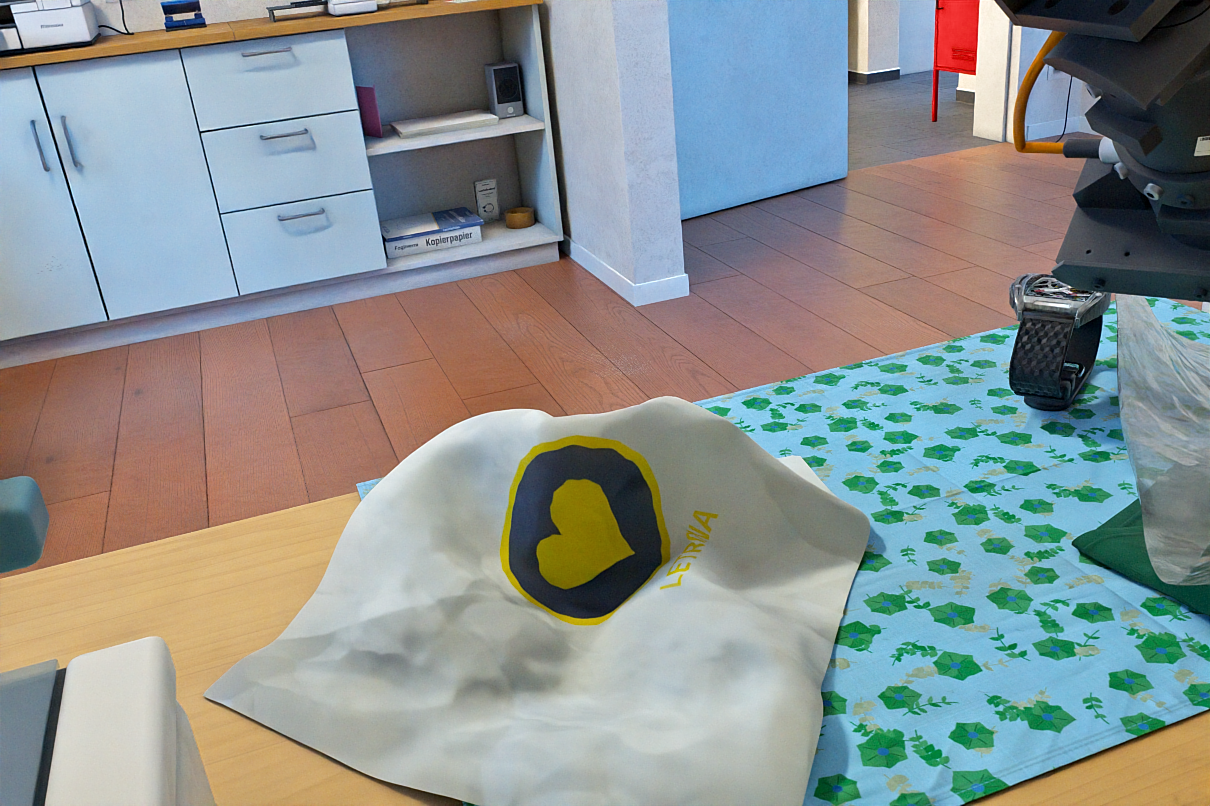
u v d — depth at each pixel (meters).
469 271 3.325
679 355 2.603
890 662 0.373
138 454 2.364
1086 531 0.435
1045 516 0.448
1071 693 0.351
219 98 2.867
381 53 3.363
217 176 2.935
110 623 0.441
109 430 2.501
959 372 0.587
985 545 0.433
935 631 0.386
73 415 2.605
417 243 3.307
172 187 2.906
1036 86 4.286
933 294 2.829
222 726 0.376
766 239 3.425
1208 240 0.395
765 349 2.588
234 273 3.111
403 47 3.379
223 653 0.415
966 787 0.318
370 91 3.185
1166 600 0.390
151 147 2.852
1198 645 0.366
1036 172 3.883
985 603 0.398
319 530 0.495
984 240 3.211
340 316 3.108
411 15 2.935
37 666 0.418
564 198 3.387
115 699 0.259
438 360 2.718
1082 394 0.549
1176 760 0.322
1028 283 0.533
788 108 3.794
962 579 0.413
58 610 0.453
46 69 2.705
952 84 5.720
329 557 0.473
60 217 2.837
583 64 2.933
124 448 2.400
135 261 2.941
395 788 0.341
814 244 3.329
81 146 2.794
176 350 2.968
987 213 3.466
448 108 3.496
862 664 0.373
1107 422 0.519
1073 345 0.580
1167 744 0.328
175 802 0.252
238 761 0.359
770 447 0.527
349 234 3.116
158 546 0.495
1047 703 0.347
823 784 0.324
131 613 0.446
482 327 2.913
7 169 2.755
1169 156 0.360
